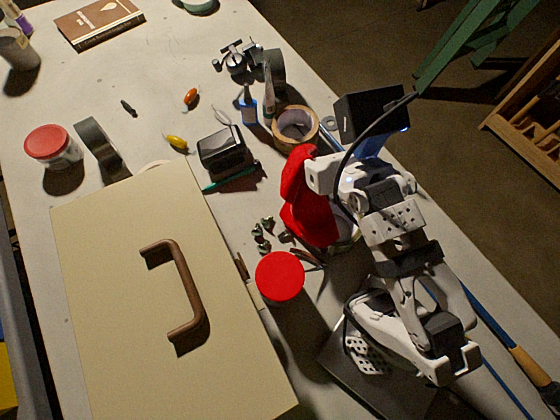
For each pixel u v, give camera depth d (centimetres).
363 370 43.6
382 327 31.5
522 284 126.1
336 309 50.4
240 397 30.7
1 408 41.2
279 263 43.9
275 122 61.2
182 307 34.4
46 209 57.8
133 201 40.2
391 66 182.7
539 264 129.9
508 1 120.4
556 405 42.6
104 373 31.4
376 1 211.6
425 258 26.3
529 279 127.1
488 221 138.6
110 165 59.0
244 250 54.7
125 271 36.1
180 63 75.7
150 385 31.0
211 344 32.8
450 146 157.0
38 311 49.7
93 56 76.6
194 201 40.3
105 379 31.2
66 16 80.5
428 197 59.8
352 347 45.9
